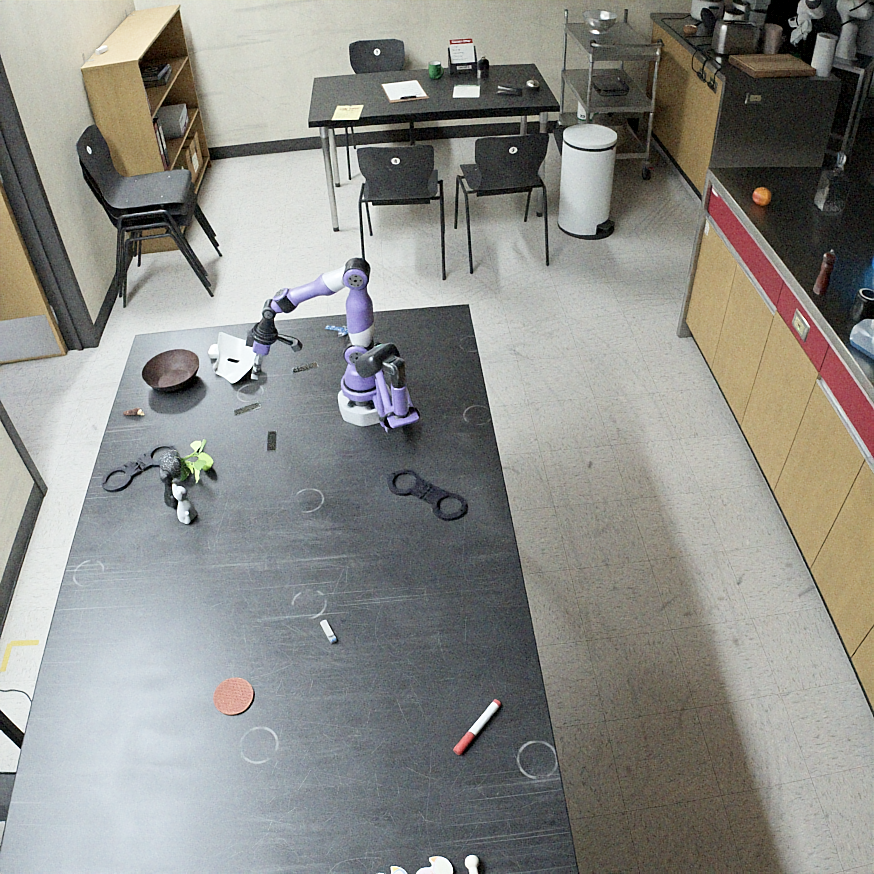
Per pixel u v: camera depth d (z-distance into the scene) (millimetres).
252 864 1296
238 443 2082
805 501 2664
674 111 4939
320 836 1335
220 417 2159
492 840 1322
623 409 3442
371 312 1923
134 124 4013
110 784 1402
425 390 2211
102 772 1420
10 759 2316
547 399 3505
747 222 2872
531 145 3778
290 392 2225
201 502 1933
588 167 4203
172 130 4692
